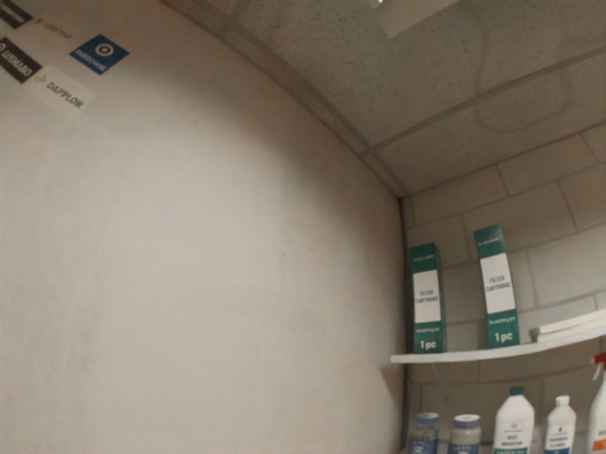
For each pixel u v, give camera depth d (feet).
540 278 1.677
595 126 1.375
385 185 3.192
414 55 1.593
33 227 0.578
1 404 0.247
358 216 2.399
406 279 2.819
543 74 1.271
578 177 1.548
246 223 1.402
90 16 0.792
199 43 1.457
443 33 1.349
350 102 2.140
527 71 1.335
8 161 0.496
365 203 2.598
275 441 1.072
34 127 0.598
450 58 1.524
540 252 1.757
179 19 1.349
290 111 2.056
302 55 1.754
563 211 1.646
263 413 1.096
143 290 0.891
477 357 1.358
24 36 0.457
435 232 2.830
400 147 2.560
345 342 1.746
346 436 1.454
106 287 0.774
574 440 0.654
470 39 1.314
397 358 1.827
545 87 1.374
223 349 1.077
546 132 1.798
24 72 0.514
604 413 0.449
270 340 1.289
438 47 1.470
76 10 0.703
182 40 1.341
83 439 0.459
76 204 0.744
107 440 0.531
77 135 0.773
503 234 2.148
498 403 1.485
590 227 1.352
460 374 1.920
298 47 1.688
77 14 0.715
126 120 0.979
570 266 1.448
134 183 0.969
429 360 1.622
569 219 1.571
